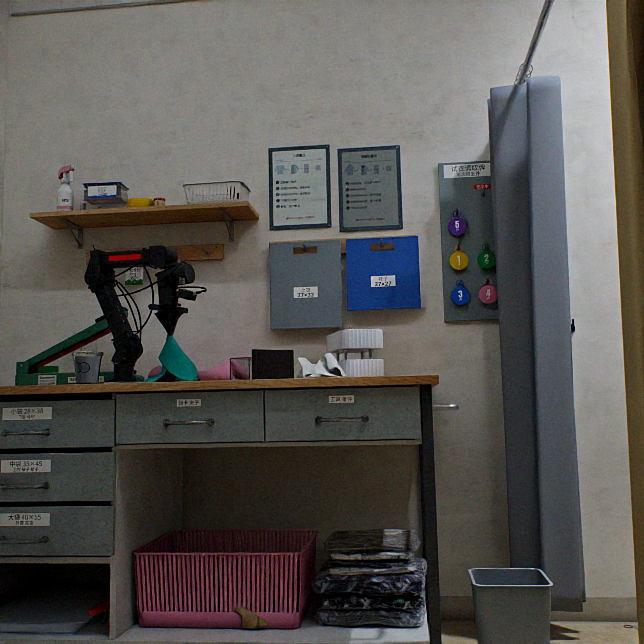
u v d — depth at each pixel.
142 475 2.298
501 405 2.661
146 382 2.080
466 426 2.667
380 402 2.017
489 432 2.655
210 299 2.828
